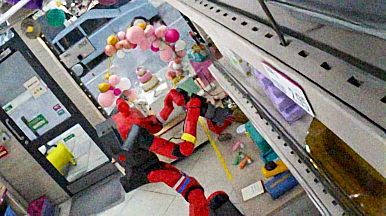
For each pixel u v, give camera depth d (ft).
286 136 1.384
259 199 4.090
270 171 3.838
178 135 10.499
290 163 1.355
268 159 4.460
